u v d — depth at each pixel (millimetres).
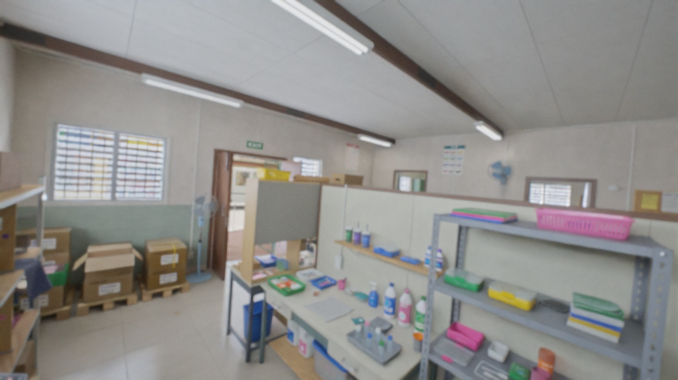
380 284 2042
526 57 2237
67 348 2221
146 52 2701
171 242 3594
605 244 855
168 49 2598
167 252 3269
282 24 2031
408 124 5056
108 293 2879
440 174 5896
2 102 2453
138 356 2204
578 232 979
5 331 1373
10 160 1375
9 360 1328
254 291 2244
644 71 2296
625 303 1082
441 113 4137
